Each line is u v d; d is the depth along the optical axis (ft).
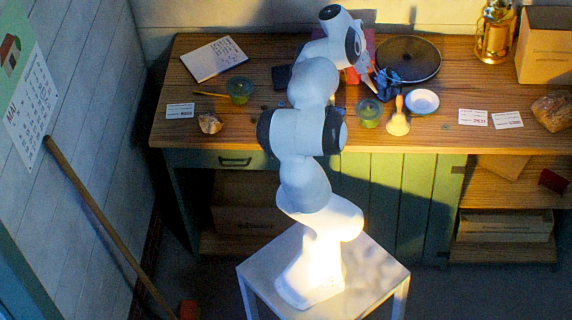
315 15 9.312
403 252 9.890
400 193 9.302
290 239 7.797
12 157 6.418
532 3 8.648
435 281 10.187
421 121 8.333
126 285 9.601
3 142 6.239
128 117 9.639
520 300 9.785
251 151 8.666
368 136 8.291
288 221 10.378
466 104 8.410
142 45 10.110
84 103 8.105
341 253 7.604
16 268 6.435
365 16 9.210
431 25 9.163
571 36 7.849
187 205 10.022
